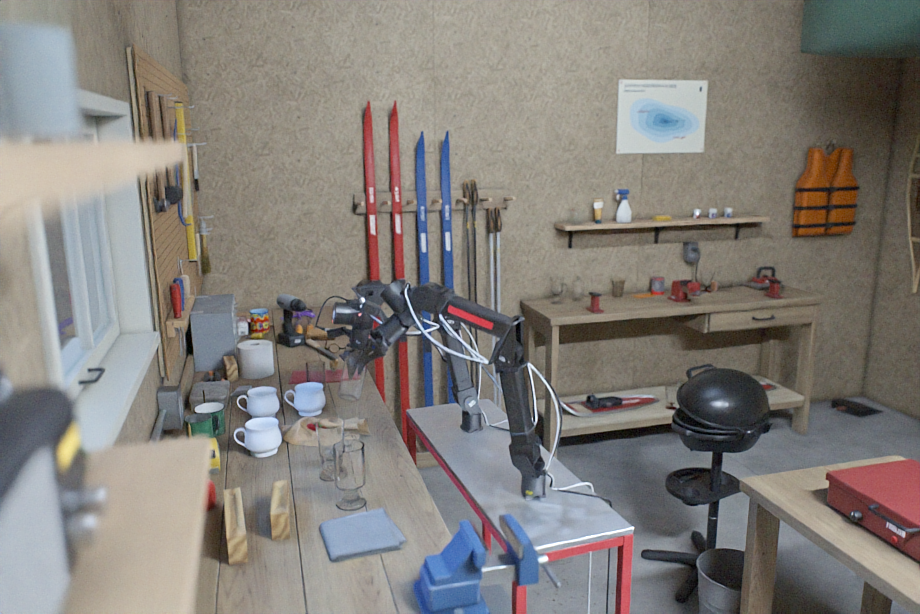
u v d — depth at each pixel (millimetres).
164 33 2766
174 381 2336
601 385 4376
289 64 3519
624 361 4384
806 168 4425
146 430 1752
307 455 2012
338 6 3525
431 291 1792
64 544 524
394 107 3646
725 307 3962
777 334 4652
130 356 1644
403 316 1836
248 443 1992
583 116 3985
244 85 3484
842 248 4649
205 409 2193
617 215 4071
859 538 1867
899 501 1849
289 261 3717
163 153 603
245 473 1908
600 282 4228
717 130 4227
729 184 4325
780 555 3094
